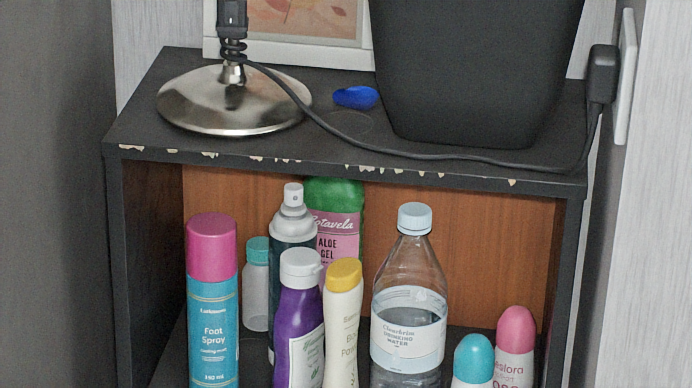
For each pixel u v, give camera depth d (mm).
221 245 1359
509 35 1202
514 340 1405
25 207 1248
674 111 1099
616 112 1138
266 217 1547
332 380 1391
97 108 1439
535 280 1538
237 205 1545
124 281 1347
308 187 1474
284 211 1418
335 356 1379
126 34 1491
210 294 1381
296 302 1377
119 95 1525
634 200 1139
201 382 1432
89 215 1445
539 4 1182
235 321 1413
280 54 1428
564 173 1230
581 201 1243
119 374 1399
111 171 1293
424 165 1255
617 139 1132
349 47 1420
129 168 1317
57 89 1307
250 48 1430
